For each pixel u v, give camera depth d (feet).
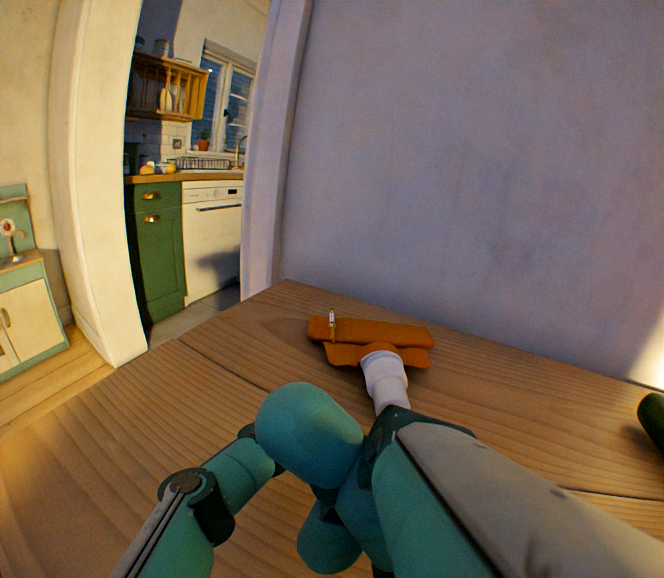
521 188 0.738
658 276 0.567
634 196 0.542
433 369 0.714
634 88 0.399
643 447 0.388
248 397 0.535
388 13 0.651
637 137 0.464
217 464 0.212
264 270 1.210
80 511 0.207
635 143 0.476
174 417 0.438
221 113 6.696
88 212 2.414
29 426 0.276
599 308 0.726
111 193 2.644
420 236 0.951
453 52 0.642
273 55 0.820
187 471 0.197
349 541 0.176
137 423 0.396
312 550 0.180
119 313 3.273
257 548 0.259
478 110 0.699
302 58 0.841
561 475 0.374
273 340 0.744
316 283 1.205
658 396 0.414
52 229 3.216
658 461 0.332
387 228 0.991
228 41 5.045
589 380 0.695
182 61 3.937
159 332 4.478
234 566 0.227
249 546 0.259
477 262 0.895
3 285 2.050
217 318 0.799
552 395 0.624
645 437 0.418
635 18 0.275
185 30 3.839
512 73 0.592
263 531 0.286
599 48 0.403
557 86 0.541
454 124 0.753
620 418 0.506
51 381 2.602
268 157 1.002
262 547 0.262
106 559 0.168
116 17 1.491
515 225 0.791
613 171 0.556
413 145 0.839
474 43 0.597
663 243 0.526
